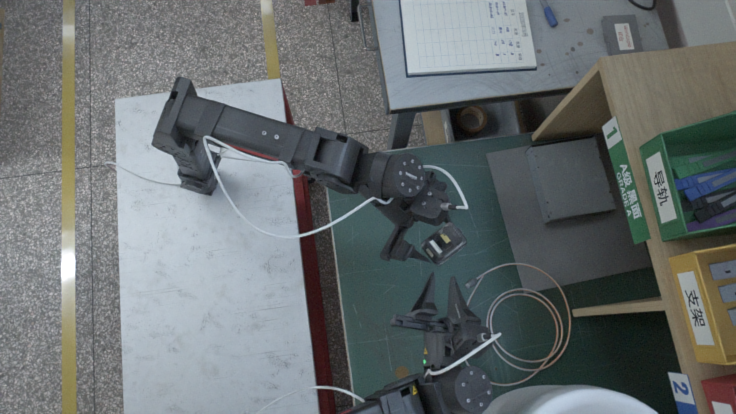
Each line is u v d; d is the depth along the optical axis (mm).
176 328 1057
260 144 704
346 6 2146
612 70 817
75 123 2004
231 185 1133
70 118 2007
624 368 1037
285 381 1035
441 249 843
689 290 701
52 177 1949
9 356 1788
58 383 1769
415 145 1999
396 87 1018
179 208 1119
